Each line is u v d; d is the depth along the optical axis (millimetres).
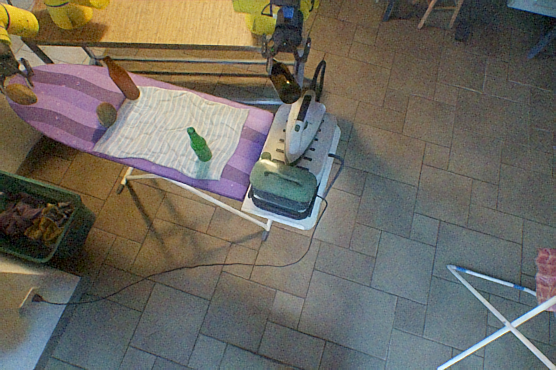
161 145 1145
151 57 2102
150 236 1832
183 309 1701
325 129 1039
